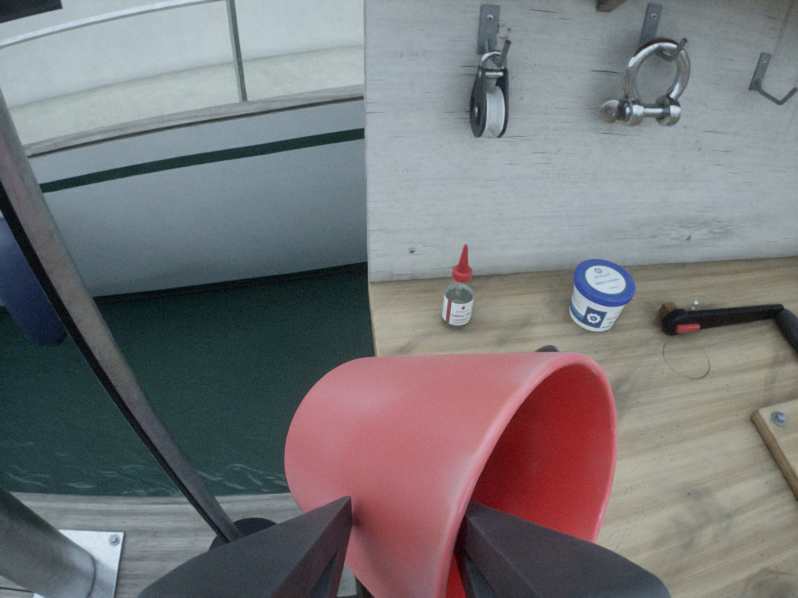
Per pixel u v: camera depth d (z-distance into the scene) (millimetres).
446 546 103
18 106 1622
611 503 417
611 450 176
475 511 111
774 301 638
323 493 147
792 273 692
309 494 157
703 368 541
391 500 120
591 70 471
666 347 566
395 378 157
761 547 372
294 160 1554
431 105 480
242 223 1835
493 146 522
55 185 1376
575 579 67
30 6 1402
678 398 508
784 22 440
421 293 623
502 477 201
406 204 560
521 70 465
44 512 677
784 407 471
